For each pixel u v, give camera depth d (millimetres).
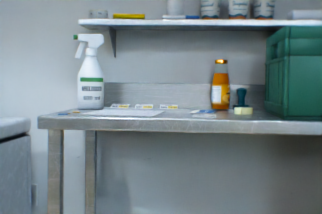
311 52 1313
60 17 1919
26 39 1933
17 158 1726
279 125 1316
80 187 1944
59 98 1934
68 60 1924
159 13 1887
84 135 1933
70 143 1939
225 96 1753
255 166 1885
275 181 1882
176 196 1915
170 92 1883
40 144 1949
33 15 1927
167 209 1920
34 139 1949
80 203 1947
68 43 1921
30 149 1861
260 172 1885
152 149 1914
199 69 1885
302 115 1323
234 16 1743
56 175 1394
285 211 1884
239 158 1889
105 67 1914
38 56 1933
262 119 1351
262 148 1880
